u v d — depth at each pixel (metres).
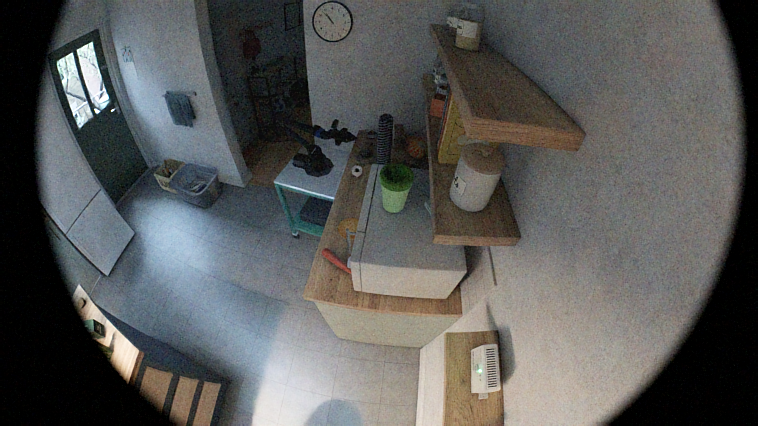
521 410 0.251
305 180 1.541
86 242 0.848
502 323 0.480
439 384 0.761
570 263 0.318
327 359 1.147
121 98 1.710
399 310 0.758
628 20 0.220
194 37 1.415
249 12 2.461
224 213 2.001
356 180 1.312
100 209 1.083
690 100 0.131
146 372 0.323
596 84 0.311
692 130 0.129
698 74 0.114
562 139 0.343
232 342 1.089
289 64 3.849
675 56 0.146
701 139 0.115
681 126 0.146
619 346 0.148
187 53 1.493
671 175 0.157
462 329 0.728
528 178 0.526
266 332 1.221
